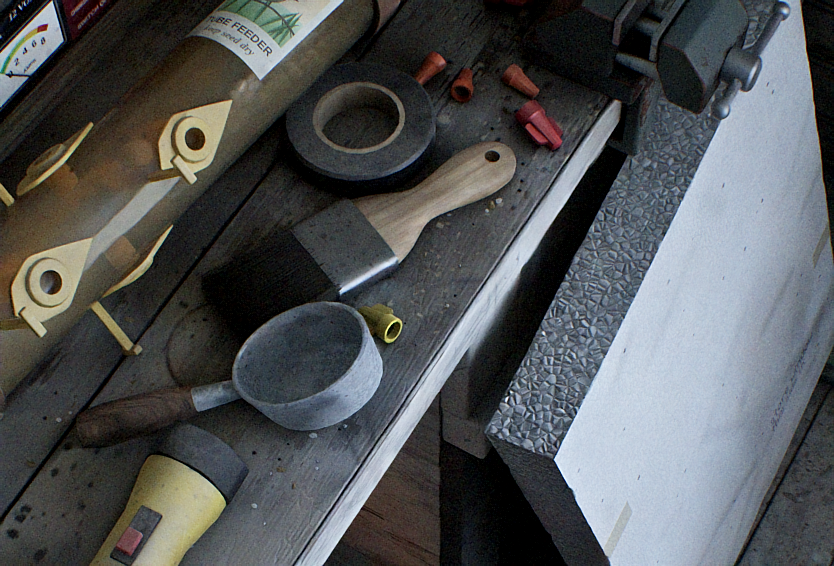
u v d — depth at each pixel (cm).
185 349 85.4
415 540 135.5
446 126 91.5
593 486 108.4
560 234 111.0
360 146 91.1
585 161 92.7
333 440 82.7
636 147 97.1
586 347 102.2
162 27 95.9
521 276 107.5
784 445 154.6
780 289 133.0
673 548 131.9
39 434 83.4
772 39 108.8
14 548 80.6
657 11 90.8
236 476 78.8
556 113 91.7
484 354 107.7
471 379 107.7
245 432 83.1
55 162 80.1
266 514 80.9
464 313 86.0
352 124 91.8
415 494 127.5
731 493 142.6
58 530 80.9
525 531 153.3
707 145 104.9
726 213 112.9
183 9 96.5
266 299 84.8
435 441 117.6
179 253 88.2
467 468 119.3
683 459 125.1
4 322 76.4
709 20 86.2
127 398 81.8
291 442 82.7
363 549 144.1
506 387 113.3
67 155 80.4
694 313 114.6
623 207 105.0
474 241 87.9
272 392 83.7
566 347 102.6
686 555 136.5
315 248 86.0
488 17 95.2
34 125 92.3
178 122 81.5
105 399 84.2
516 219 88.4
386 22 92.3
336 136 91.5
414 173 89.4
